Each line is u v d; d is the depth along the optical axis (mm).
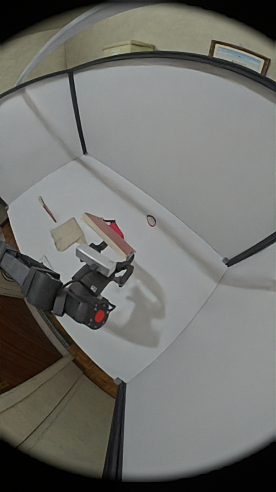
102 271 264
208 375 224
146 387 344
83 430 278
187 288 685
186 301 656
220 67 145
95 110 646
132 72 319
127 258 366
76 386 722
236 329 297
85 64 325
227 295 508
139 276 702
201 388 196
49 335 1168
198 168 527
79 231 776
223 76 171
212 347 319
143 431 128
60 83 458
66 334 1208
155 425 140
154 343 561
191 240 806
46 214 834
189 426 98
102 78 407
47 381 542
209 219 676
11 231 1687
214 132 361
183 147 503
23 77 174
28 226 788
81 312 193
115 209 870
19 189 872
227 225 605
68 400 504
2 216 1602
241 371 160
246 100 192
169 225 841
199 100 298
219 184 503
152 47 306
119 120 610
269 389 69
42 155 842
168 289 680
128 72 326
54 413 305
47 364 782
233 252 675
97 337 558
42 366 710
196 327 515
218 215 613
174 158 581
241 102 210
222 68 147
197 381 230
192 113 357
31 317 1176
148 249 767
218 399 132
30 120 548
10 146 571
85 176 1001
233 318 352
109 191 935
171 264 738
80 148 1071
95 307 215
